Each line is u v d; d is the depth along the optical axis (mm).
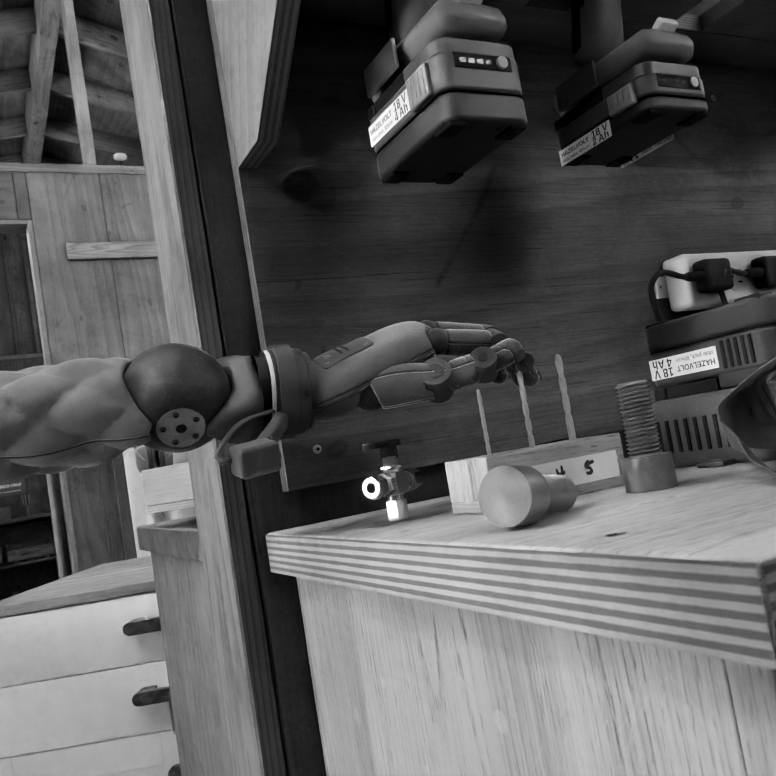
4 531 6833
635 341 834
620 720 316
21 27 4294
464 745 429
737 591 233
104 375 489
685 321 597
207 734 964
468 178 764
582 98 694
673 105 629
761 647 228
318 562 536
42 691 1470
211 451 638
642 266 855
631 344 831
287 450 641
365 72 611
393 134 593
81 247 3280
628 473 467
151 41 657
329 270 681
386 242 711
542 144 814
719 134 945
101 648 1474
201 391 496
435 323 571
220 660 690
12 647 1477
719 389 583
